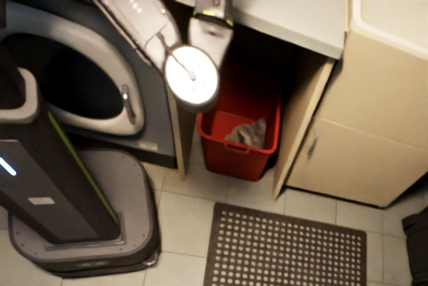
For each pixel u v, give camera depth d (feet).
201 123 4.328
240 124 5.572
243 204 5.263
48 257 3.512
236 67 4.745
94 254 3.663
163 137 4.260
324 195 5.807
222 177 5.254
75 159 2.470
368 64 3.123
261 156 4.646
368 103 3.580
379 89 3.394
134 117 3.692
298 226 5.464
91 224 3.229
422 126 3.872
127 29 1.668
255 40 4.843
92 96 3.831
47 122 2.024
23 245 3.462
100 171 3.890
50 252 3.529
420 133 3.987
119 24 1.667
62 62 3.431
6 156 2.097
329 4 2.781
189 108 1.938
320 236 5.587
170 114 3.908
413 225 5.764
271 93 5.125
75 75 3.586
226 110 5.491
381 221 6.082
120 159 3.999
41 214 2.848
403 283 5.920
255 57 5.112
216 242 4.947
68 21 2.802
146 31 1.688
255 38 4.813
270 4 2.566
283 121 5.183
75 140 4.431
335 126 3.946
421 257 5.556
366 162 4.599
